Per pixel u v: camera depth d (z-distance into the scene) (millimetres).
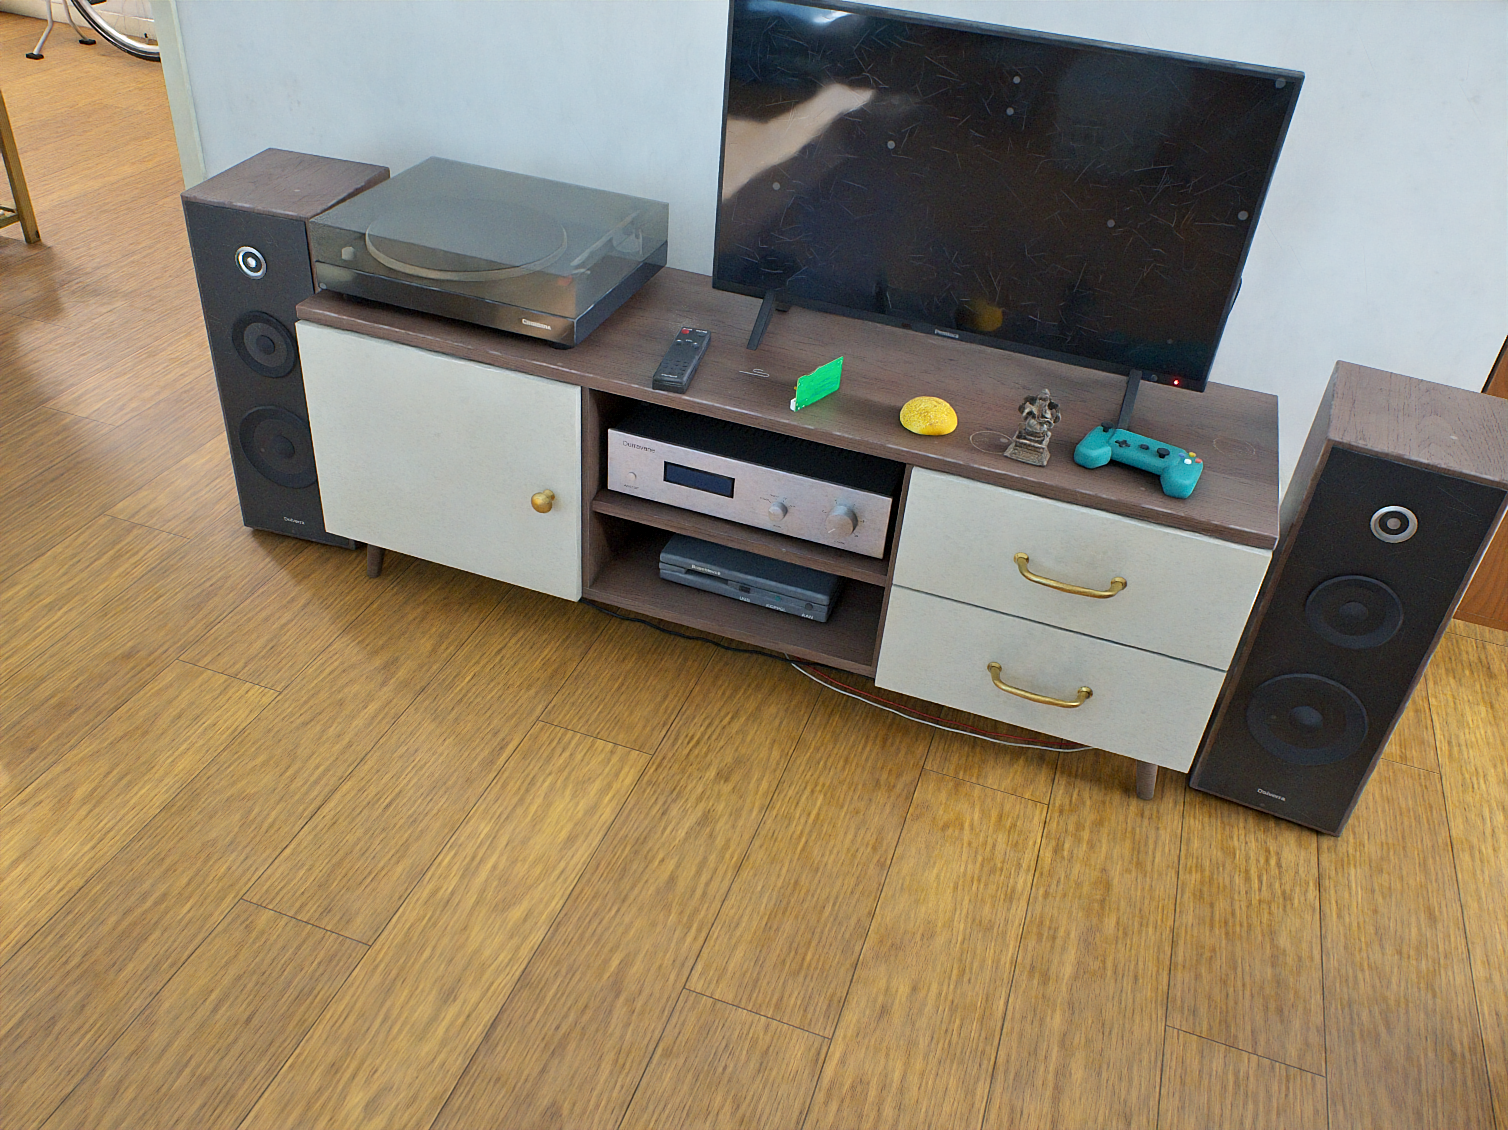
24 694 1878
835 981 1575
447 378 1811
